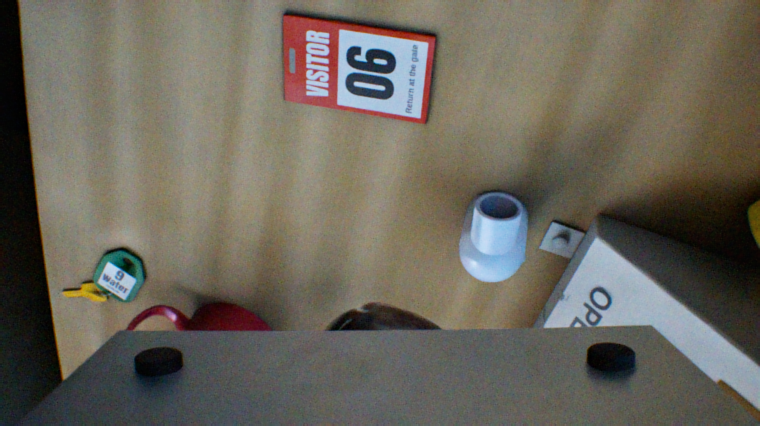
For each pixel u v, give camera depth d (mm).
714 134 387
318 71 416
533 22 372
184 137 473
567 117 402
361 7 389
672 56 366
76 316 631
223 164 480
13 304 1075
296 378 83
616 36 366
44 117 491
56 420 71
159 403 75
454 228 470
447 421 71
